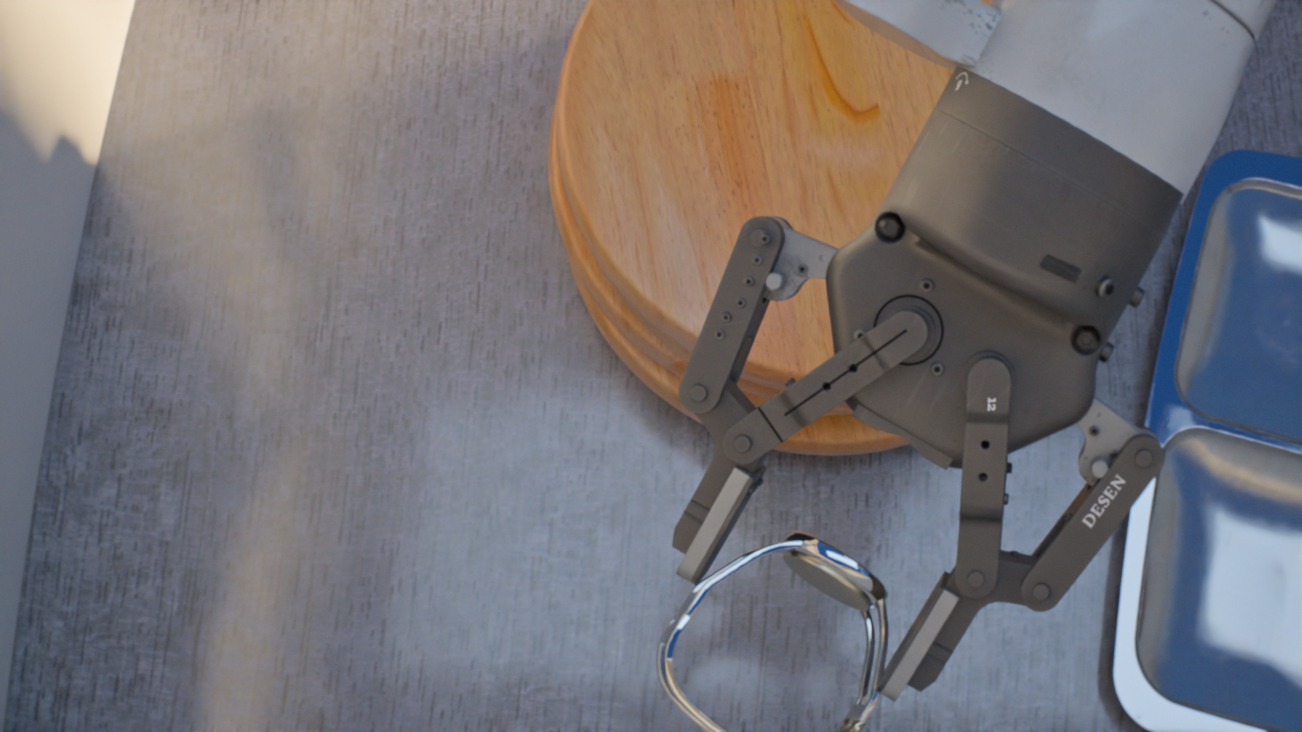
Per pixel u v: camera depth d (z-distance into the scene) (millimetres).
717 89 720
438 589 767
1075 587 767
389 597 766
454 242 815
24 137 724
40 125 743
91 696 752
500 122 833
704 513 487
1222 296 803
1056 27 424
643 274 696
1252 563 769
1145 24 416
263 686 754
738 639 761
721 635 762
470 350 800
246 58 844
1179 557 767
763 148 712
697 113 717
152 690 753
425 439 787
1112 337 802
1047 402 456
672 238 701
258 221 818
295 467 783
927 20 430
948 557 772
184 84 840
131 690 753
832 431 752
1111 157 423
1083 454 461
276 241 815
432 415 791
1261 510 774
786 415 473
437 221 818
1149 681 741
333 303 806
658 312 694
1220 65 424
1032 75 427
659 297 693
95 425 789
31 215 744
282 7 852
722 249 699
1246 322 803
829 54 725
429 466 784
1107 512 454
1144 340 802
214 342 801
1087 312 437
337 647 760
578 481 782
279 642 760
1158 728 733
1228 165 812
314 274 811
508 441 787
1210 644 757
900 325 456
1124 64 417
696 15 730
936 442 465
